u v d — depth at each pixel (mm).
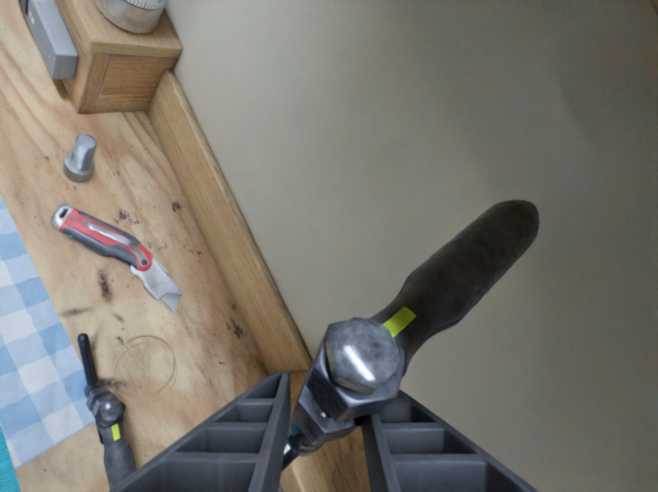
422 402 338
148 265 409
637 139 186
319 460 350
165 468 76
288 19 308
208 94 410
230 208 425
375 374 71
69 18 367
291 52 316
